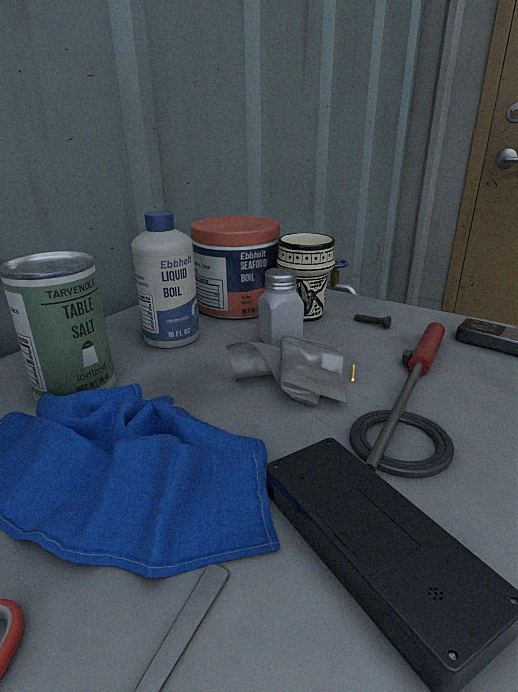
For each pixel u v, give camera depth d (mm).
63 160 573
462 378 488
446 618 221
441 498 329
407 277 1843
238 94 819
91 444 352
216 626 246
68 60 547
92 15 558
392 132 1506
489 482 344
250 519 311
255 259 609
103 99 598
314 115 1060
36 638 241
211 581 267
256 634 241
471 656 205
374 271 1698
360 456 369
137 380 491
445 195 1649
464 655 206
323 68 1032
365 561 251
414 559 252
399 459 369
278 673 224
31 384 449
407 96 1497
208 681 221
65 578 273
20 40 498
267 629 244
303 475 315
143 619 250
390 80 1386
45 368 425
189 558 283
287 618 249
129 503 296
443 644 210
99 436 384
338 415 427
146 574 264
